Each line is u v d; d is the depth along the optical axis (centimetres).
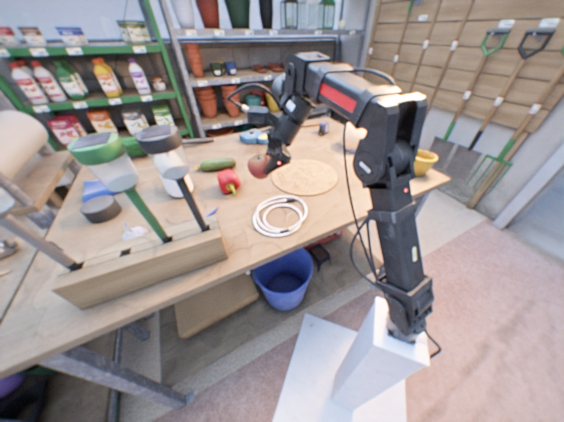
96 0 169.0
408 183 32.5
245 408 91.5
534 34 122.3
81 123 199.0
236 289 105.0
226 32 173.3
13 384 72.9
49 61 169.2
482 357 106.0
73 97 161.0
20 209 64.7
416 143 31.1
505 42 141.0
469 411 91.0
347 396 77.2
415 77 185.9
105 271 39.6
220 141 106.4
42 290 45.4
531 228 175.2
